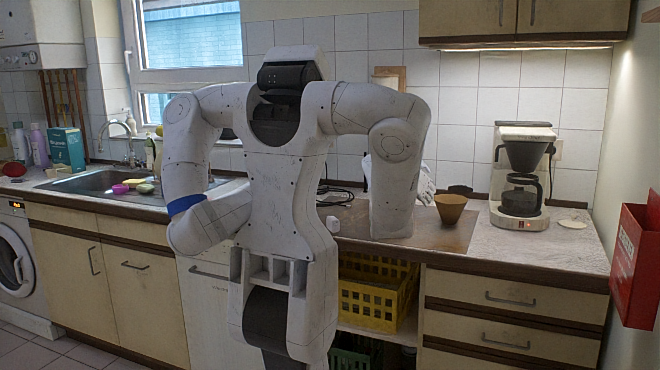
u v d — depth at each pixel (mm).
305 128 799
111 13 2484
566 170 1604
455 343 1333
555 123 1580
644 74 1048
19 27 2222
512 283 1214
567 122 1562
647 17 654
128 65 2539
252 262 908
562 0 1209
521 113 1620
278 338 856
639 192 1015
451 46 1419
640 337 894
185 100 917
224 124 910
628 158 1145
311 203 896
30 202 2088
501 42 1321
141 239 1808
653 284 804
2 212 2270
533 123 1482
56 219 2030
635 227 833
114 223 1855
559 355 1208
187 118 889
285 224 846
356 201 1768
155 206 1770
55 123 2745
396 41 1743
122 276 1925
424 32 1389
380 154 786
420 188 1356
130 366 2148
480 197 1748
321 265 857
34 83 2737
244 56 2047
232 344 1728
